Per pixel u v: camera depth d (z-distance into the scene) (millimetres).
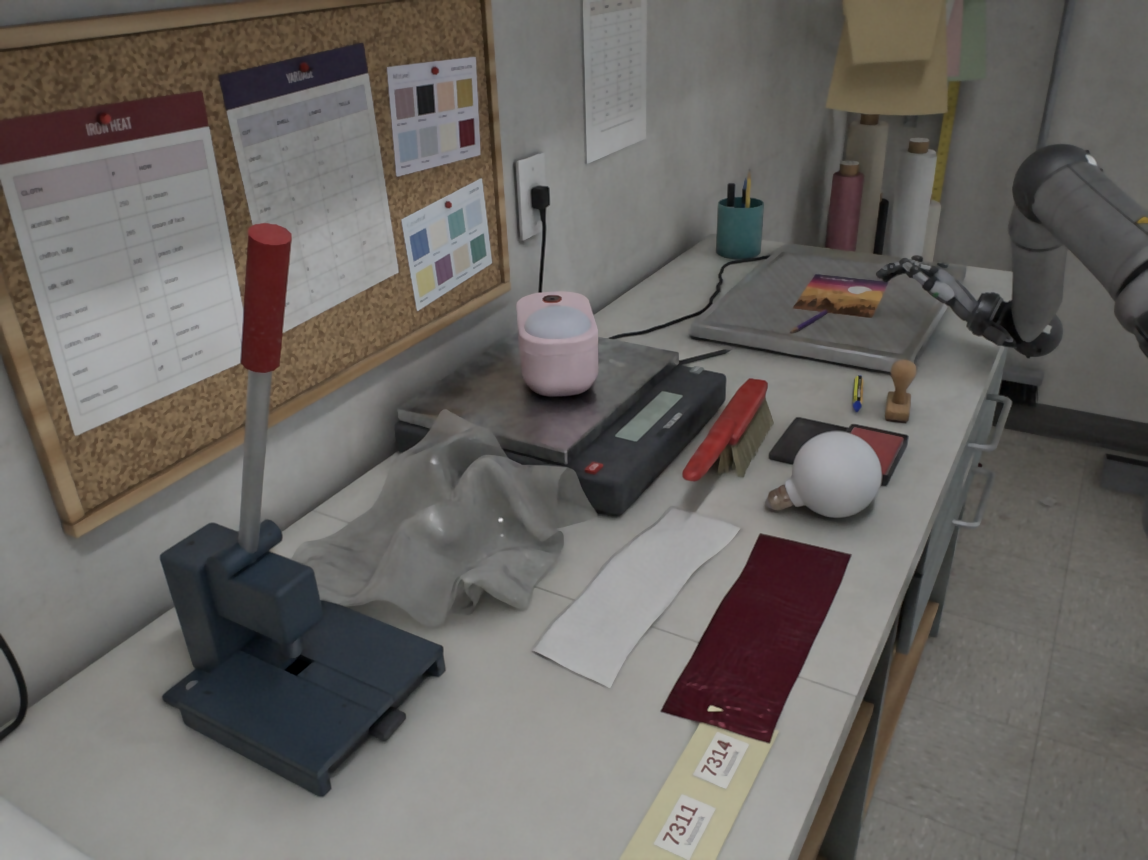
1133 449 2767
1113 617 2129
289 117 919
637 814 687
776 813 683
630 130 1577
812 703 778
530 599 912
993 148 2610
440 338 1239
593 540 997
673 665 824
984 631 2104
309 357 1017
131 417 837
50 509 800
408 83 1058
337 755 712
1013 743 1816
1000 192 2650
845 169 2386
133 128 776
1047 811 1675
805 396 1280
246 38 855
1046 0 2394
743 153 2079
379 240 1074
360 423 1134
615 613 887
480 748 748
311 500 1088
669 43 1640
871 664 827
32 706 805
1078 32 2390
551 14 1300
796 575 930
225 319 905
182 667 843
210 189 857
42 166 717
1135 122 2412
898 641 1267
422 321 1178
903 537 982
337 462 1113
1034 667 1997
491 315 1334
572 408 1119
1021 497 2581
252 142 886
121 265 795
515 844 668
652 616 878
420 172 1112
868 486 968
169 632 887
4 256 707
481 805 699
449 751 746
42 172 718
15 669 766
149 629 891
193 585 768
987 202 2679
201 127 834
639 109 1589
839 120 2709
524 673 822
